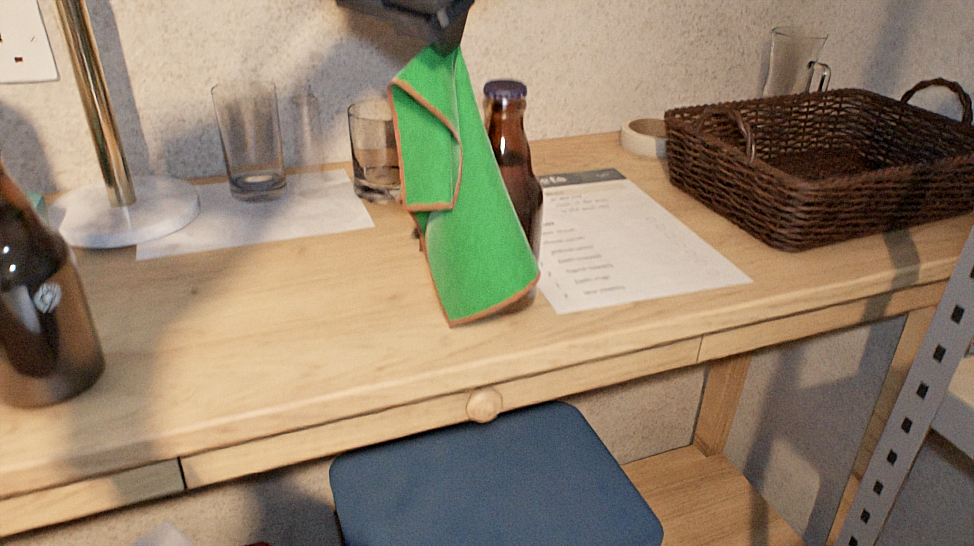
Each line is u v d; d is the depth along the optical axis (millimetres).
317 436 598
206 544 1174
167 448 497
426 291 656
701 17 1026
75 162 812
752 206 760
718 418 1391
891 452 649
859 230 762
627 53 1009
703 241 758
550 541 949
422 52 475
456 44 483
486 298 544
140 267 676
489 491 1019
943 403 594
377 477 1035
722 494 1338
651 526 976
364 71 882
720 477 1374
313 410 528
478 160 509
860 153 1009
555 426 1139
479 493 1015
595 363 683
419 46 893
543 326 614
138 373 542
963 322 563
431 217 565
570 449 1097
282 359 563
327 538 1275
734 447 1518
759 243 761
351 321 611
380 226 766
